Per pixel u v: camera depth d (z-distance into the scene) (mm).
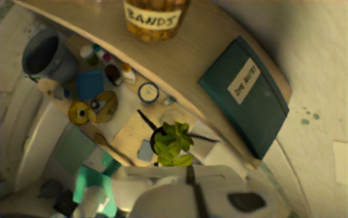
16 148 1309
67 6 116
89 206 482
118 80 543
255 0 66
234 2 87
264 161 347
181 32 113
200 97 117
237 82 102
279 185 359
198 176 136
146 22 83
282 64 99
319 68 52
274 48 94
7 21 477
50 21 654
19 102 1048
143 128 622
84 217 416
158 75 117
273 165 304
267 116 102
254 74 100
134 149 630
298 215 341
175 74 117
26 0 116
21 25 602
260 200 51
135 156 632
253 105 103
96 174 648
